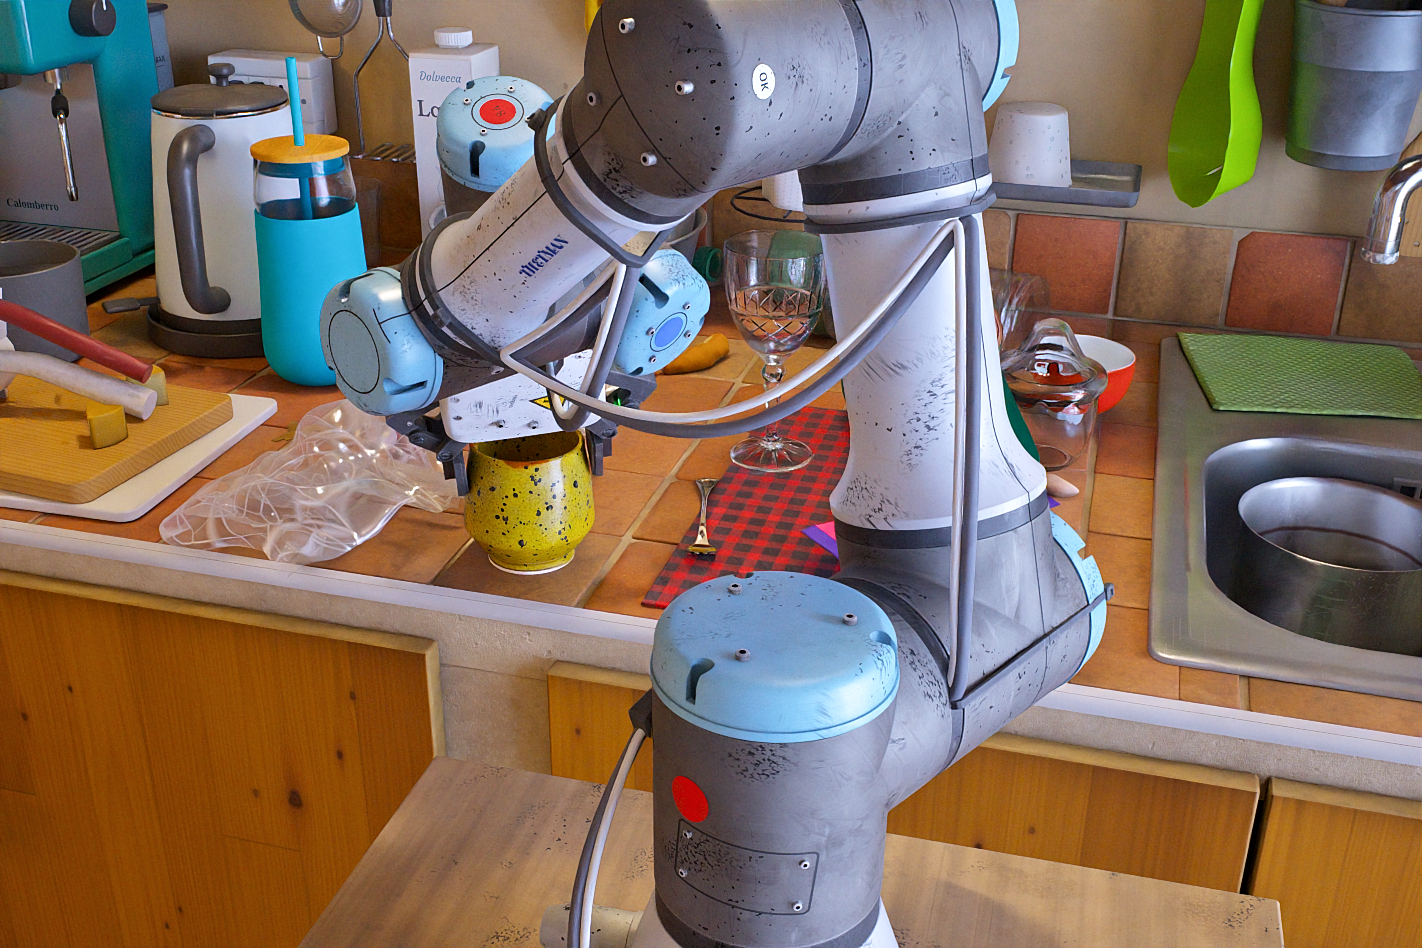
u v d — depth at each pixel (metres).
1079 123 1.430
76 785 1.133
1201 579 1.004
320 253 1.247
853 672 0.521
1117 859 0.906
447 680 1.017
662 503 1.108
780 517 1.083
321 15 1.508
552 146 0.563
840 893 0.555
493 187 0.747
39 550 1.071
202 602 1.043
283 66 1.576
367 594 1.001
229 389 1.302
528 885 0.726
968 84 0.568
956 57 0.561
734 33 0.482
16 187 1.547
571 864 0.740
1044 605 0.616
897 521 0.596
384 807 1.055
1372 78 1.240
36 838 1.170
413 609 1.000
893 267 0.578
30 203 1.550
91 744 1.110
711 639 0.538
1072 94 1.421
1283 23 1.346
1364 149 1.273
